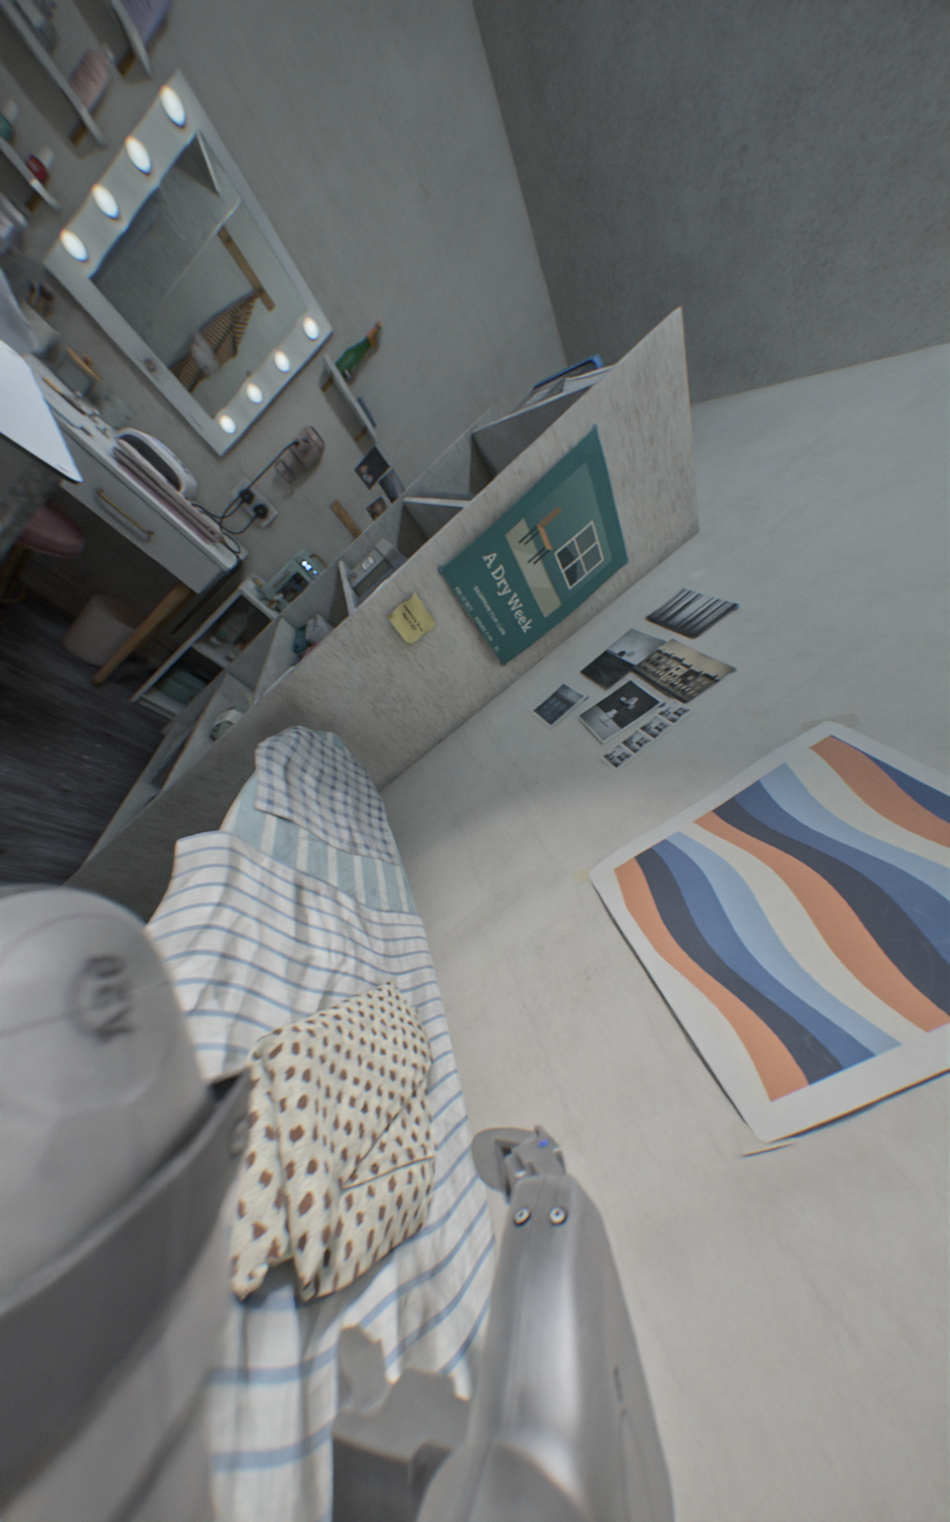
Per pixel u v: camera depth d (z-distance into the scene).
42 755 1.031
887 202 0.652
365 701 0.783
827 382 0.841
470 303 1.305
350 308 1.218
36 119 0.875
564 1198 0.136
